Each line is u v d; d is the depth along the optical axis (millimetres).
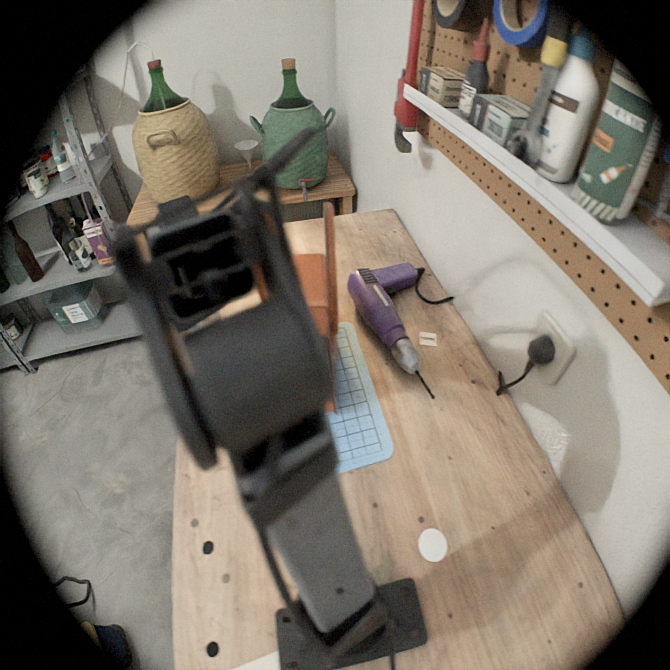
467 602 405
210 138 1251
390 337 627
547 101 299
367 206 1327
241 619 389
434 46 595
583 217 271
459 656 366
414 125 668
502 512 477
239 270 268
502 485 503
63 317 1617
